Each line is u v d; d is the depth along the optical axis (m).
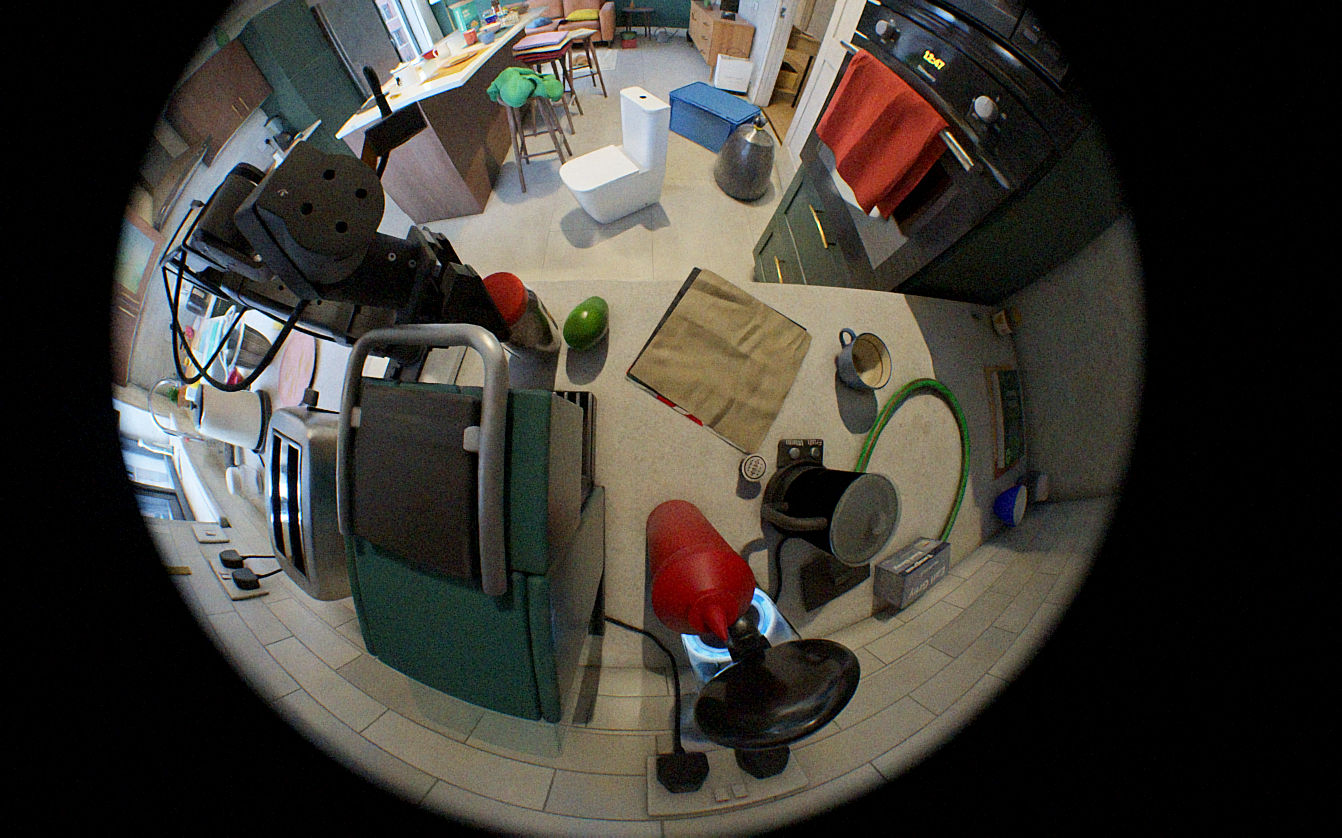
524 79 1.023
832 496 0.212
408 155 1.138
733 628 0.157
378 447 0.107
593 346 0.391
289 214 0.070
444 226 1.670
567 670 0.098
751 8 1.519
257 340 0.357
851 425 0.363
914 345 0.400
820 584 0.272
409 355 0.366
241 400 0.285
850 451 0.349
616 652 0.261
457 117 1.194
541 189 1.731
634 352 0.411
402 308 0.198
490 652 0.081
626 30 2.823
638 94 1.072
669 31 2.910
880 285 0.509
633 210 1.615
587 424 0.342
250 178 0.069
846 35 0.673
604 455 0.365
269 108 0.699
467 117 1.287
